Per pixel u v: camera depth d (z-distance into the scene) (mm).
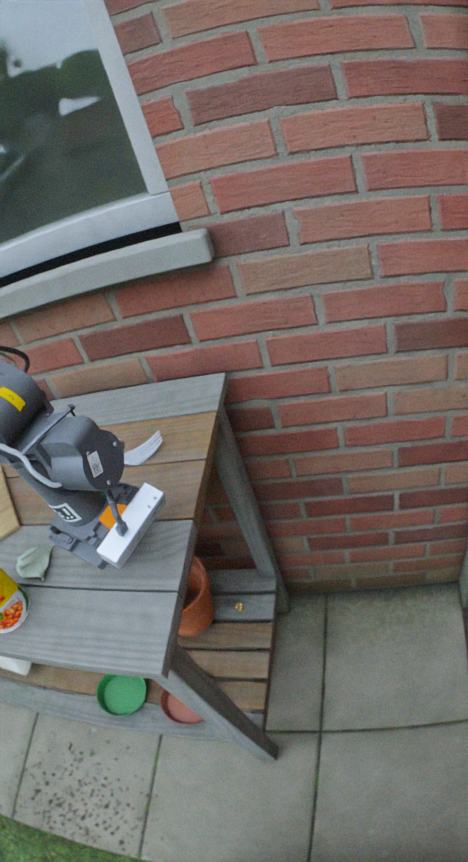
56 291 756
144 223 768
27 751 1212
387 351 811
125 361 895
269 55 477
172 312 809
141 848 939
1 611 542
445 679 1114
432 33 406
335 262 706
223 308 793
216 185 637
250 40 462
